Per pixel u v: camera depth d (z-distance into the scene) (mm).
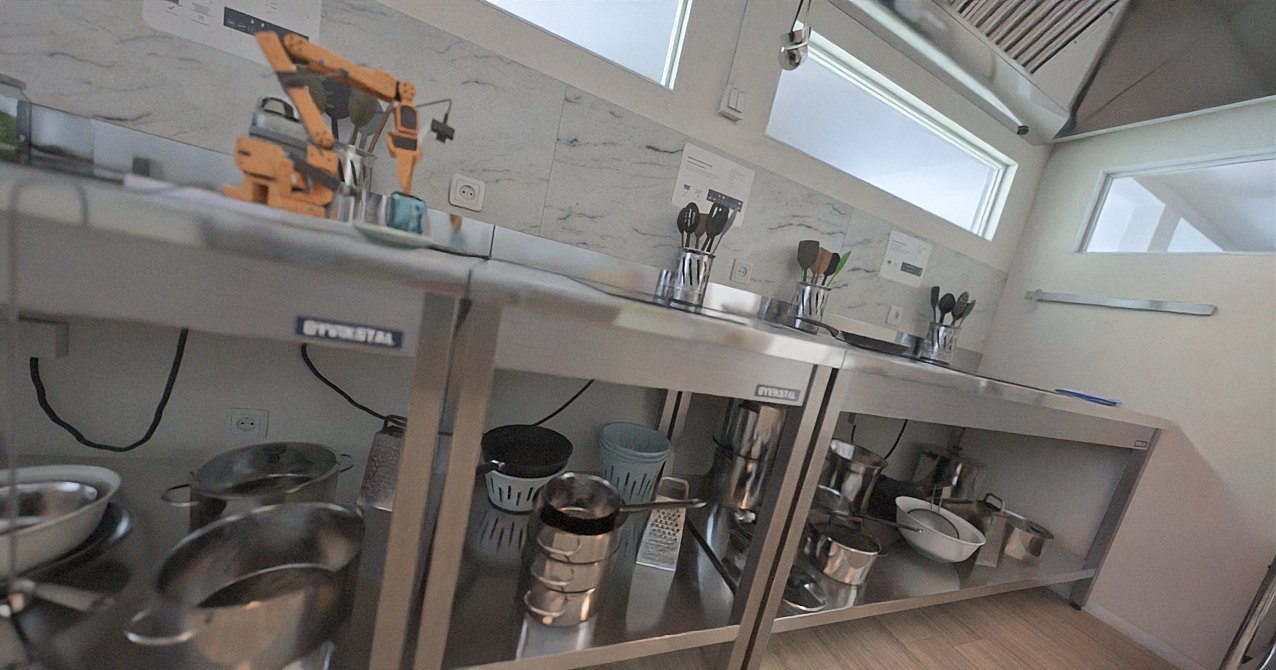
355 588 689
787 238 1510
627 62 2946
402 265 479
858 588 1092
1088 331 1759
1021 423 1131
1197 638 1383
